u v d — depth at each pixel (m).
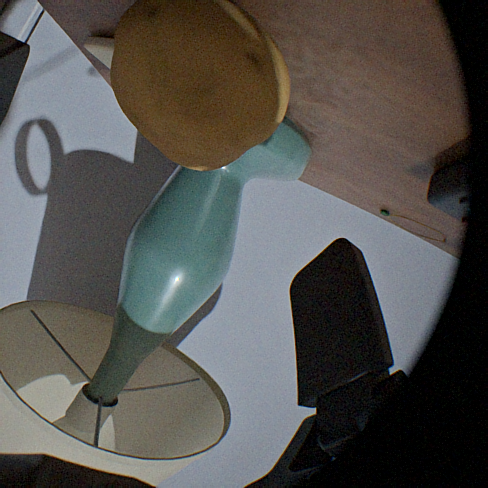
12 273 0.412
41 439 0.144
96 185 0.392
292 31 0.097
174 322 0.204
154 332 0.206
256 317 0.303
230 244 0.203
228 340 0.308
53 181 0.412
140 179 0.375
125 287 0.218
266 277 0.307
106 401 0.217
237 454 0.267
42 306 0.303
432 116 0.079
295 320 0.067
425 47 0.057
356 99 0.110
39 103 0.437
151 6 0.093
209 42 0.082
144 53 0.093
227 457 0.270
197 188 0.207
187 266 0.193
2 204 0.433
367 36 0.073
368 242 0.267
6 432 0.161
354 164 0.176
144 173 0.374
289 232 0.306
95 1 0.148
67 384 0.311
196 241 0.195
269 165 0.188
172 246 0.197
